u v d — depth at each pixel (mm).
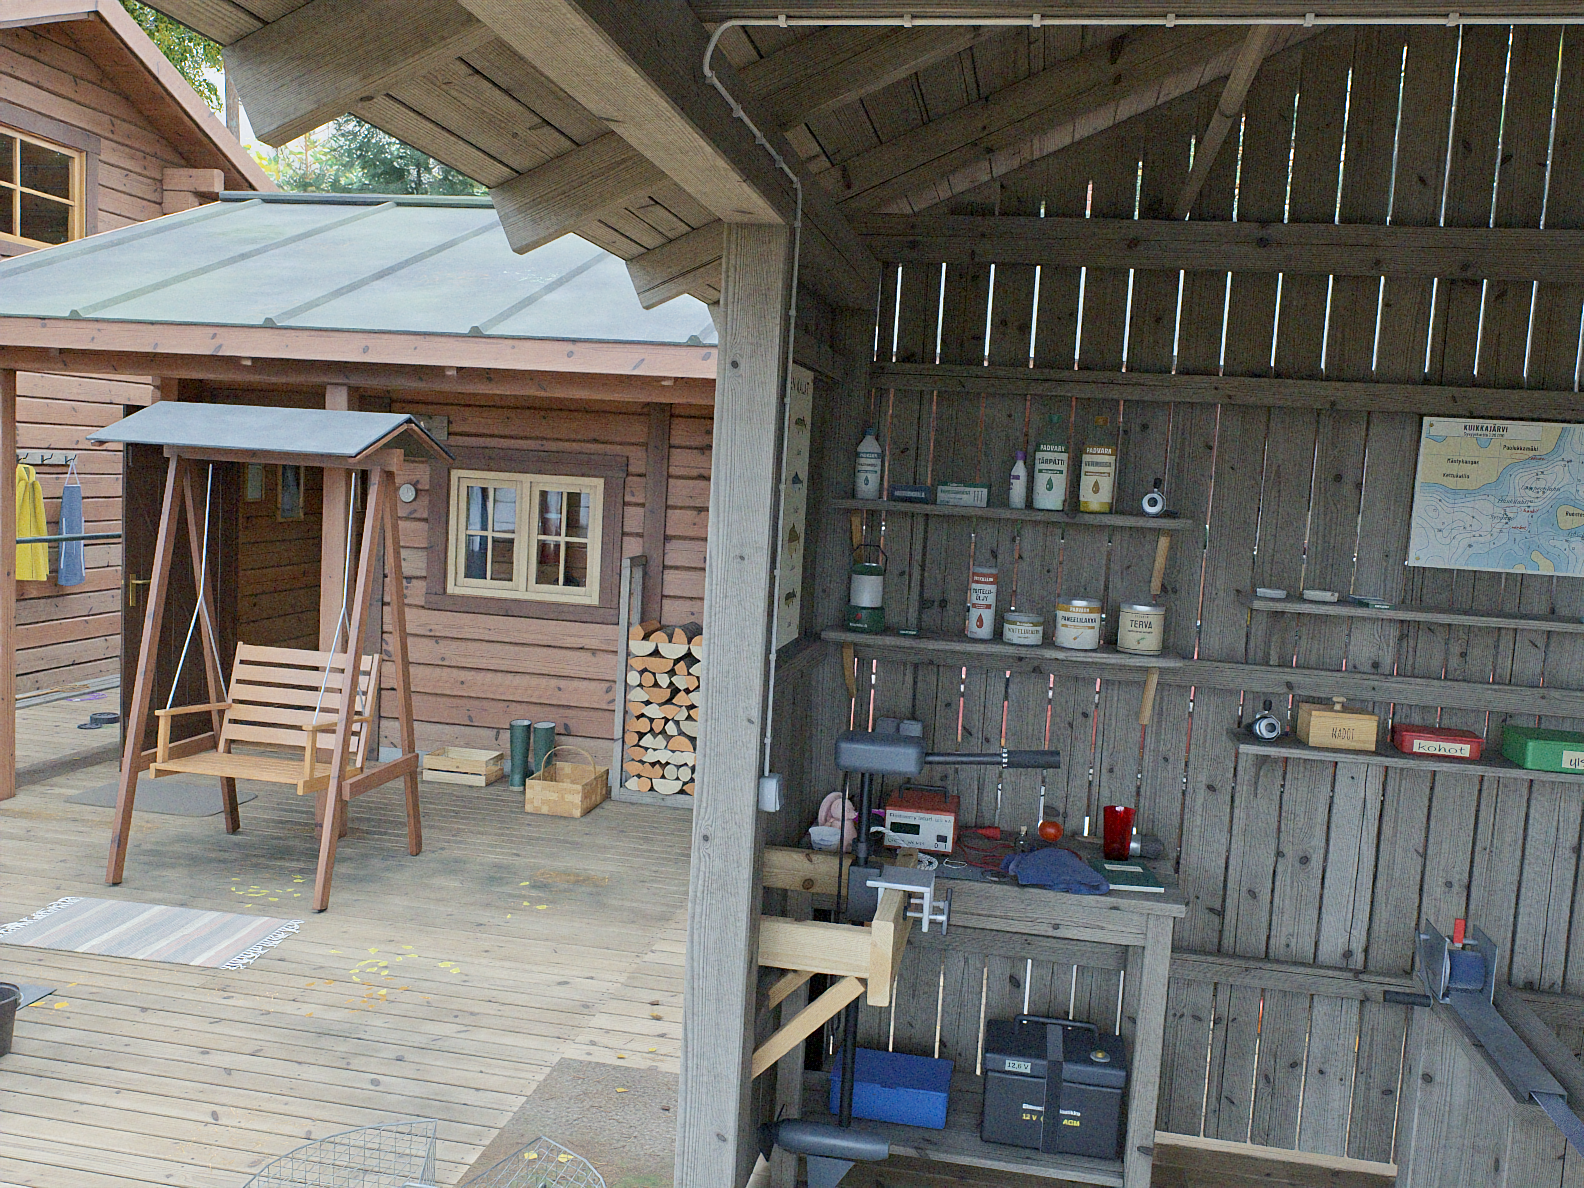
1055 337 3619
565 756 7549
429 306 5798
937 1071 3541
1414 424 3471
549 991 4575
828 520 3666
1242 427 3549
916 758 2801
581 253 6865
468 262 6674
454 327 5450
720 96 1872
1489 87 3372
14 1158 3352
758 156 2131
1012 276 3626
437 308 5762
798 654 3254
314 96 1625
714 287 3844
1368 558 3519
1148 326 3572
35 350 6226
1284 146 3472
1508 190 3384
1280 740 3424
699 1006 2566
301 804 6736
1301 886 3620
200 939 4841
